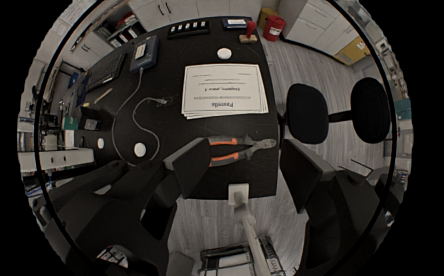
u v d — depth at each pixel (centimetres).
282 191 91.8
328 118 46.9
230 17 24.6
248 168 23.3
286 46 94.2
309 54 91.4
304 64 92.2
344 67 84.3
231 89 23.8
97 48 67.8
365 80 15.6
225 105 23.8
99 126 26.5
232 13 72.1
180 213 98.9
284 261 84.7
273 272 38.7
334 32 39.6
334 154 86.9
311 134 47.3
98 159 27.0
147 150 25.2
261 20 85.1
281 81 94.5
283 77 94.3
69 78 90.2
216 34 24.7
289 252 85.6
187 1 53.7
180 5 57.4
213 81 24.1
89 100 28.6
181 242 98.1
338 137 86.7
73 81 94.7
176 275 59.3
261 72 23.5
